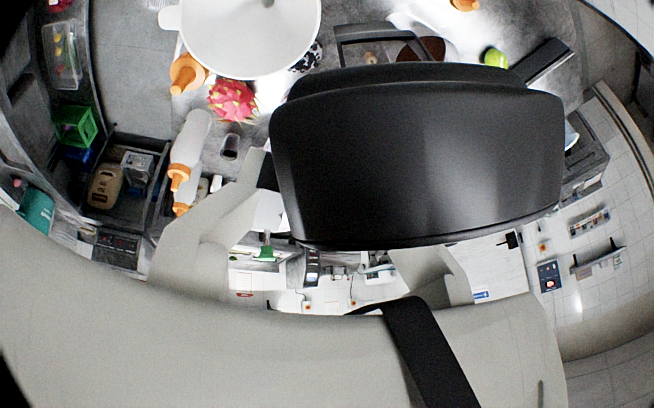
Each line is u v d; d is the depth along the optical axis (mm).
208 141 513
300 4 115
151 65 828
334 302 2567
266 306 2085
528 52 278
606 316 643
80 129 647
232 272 2029
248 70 154
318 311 2399
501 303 51
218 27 123
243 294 1997
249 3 126
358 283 2900
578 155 879
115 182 1229
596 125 939
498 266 1735
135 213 1574
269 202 53
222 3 106
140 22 526
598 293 801
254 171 51
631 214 615
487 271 1825
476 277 1914
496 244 1753
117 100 921
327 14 264
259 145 565
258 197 50
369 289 2963
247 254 1858
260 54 152
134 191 1472
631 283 495
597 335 652
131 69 773
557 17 161
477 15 237
